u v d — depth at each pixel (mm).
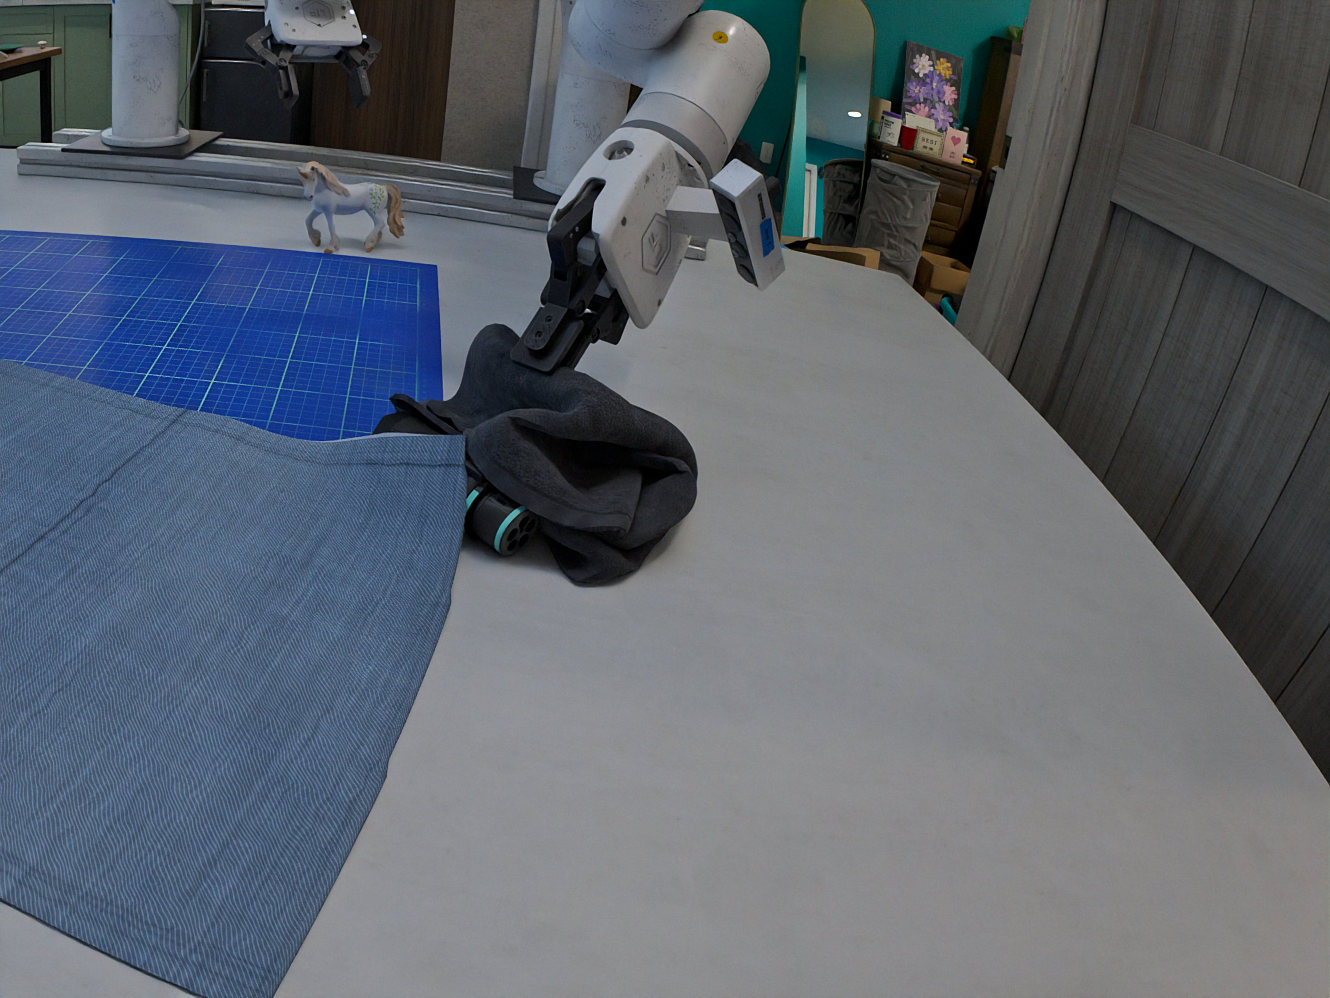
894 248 3487
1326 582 439
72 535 486
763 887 290
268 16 937
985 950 241
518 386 529
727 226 478
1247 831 247
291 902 294
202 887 298
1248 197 570
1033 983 220
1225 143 611
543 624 440
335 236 932
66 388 633
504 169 1261
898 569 479
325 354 708
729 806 330
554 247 499
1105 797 295
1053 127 971
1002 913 254
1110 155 838
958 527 520
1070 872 262
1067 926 239
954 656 403
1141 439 780
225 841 317
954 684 383
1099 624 415
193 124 4333
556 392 501
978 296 1189
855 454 611
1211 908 219
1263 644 513
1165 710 338
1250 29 539
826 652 414
